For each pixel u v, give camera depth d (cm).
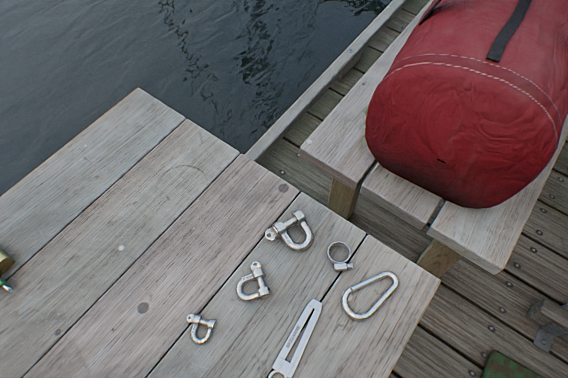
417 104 58.7
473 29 56.2
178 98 281.7
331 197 112.8
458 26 57.5
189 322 47.2
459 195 69.0
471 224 70.5
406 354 102.0
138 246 51.7
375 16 328.4
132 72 293.5
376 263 51.0
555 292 110.4
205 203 54.9
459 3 62.1
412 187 74.1
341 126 80.9
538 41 55.0
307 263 50.9
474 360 101.6
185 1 334.4
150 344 45.8
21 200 54.7
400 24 164.9
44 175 56.8
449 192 69.8
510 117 52.3
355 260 51.2
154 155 58.7
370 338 46.5
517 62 51.9
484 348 102.9
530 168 56.8
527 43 54.0
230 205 54.8
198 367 44.7
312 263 50.9
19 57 299.3
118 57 300.9
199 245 51.9
